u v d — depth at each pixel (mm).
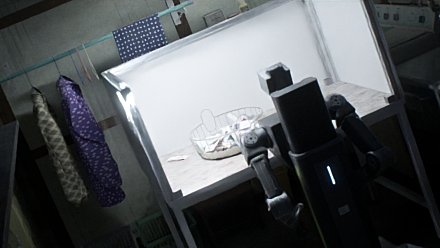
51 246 4807
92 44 4255
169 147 4080
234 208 4941
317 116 3006
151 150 3310
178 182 3561
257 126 3639
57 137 4078
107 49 4658
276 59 4109
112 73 3936
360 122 3154
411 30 4221
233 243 4535
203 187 3367
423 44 4083
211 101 4082
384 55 3430
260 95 4124
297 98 2979
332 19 3889
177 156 3925
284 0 4035
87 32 4623
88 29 4621
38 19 4568
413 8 4289
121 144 4766
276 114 3226
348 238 3088
